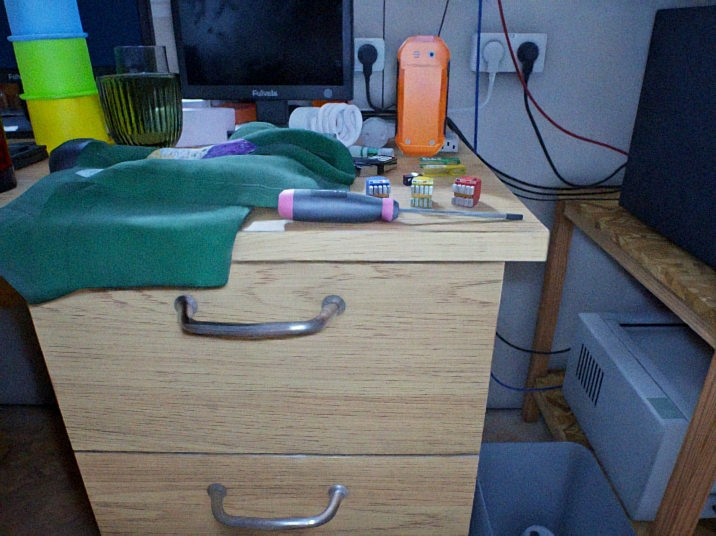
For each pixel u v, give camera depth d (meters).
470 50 0.960
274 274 0.429
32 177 0.535
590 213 0.900
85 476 0.528
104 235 0.372
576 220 0.986
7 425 1.259
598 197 0.987
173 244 0.373
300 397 0.482
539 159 1.049
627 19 0.938
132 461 0.518
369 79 0.935
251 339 0.456
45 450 1.184
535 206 1.091
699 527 0.831
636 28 0.944
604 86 0.988
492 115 1.013
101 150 0.484
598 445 0.967
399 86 0.588
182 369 0.470
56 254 0.376
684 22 0.712
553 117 1.014
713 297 0.603
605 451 0.938
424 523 0.552
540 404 1.182
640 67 0.973
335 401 0.484
